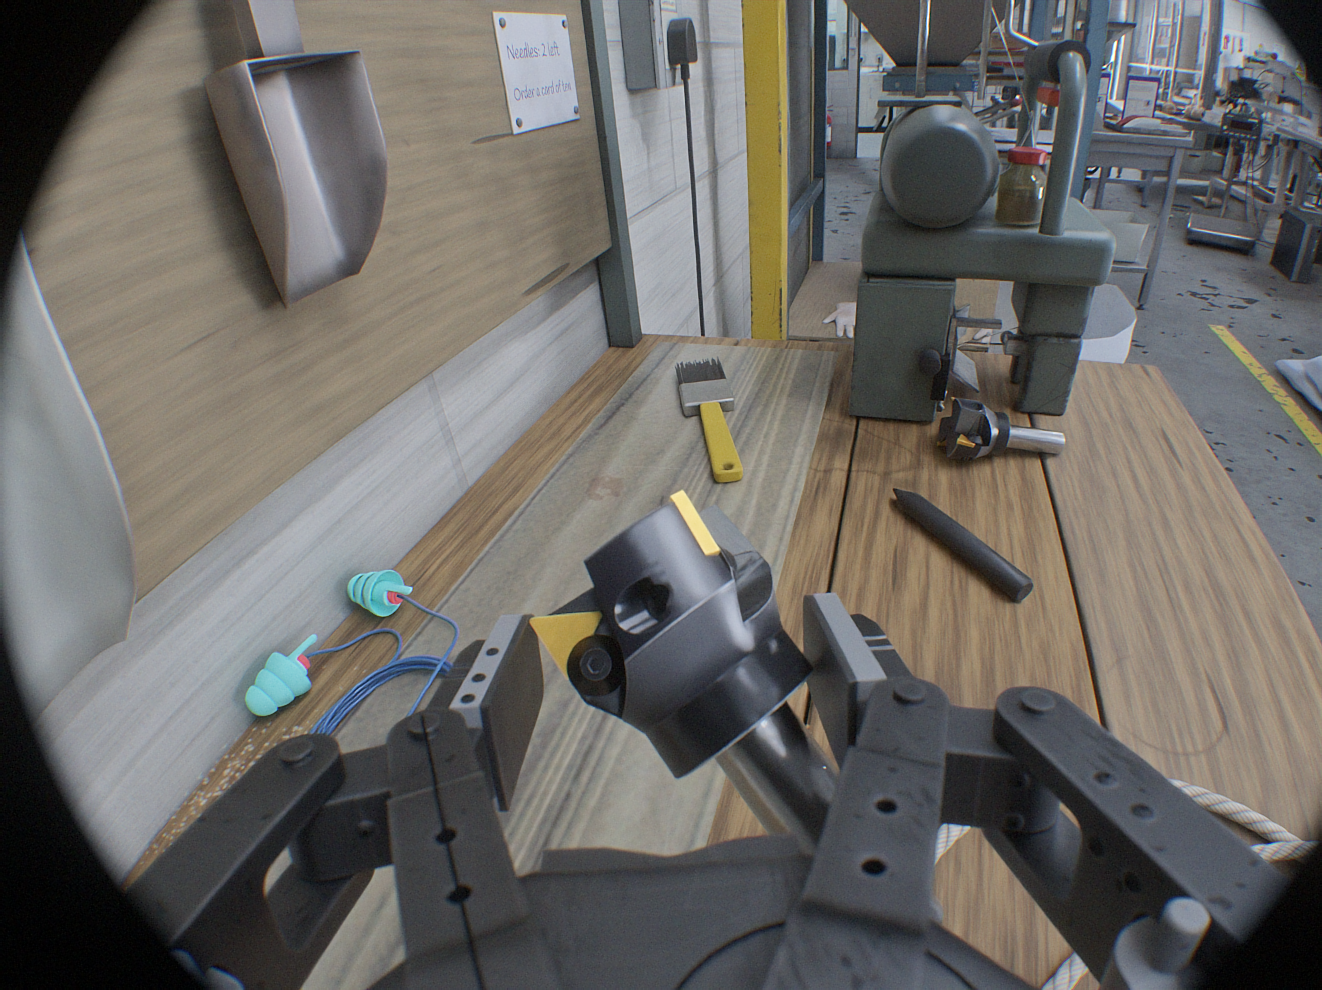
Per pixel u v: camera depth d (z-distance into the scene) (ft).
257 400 0.998
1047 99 1.442
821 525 1.491
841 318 5.795
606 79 1.986
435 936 0.176
